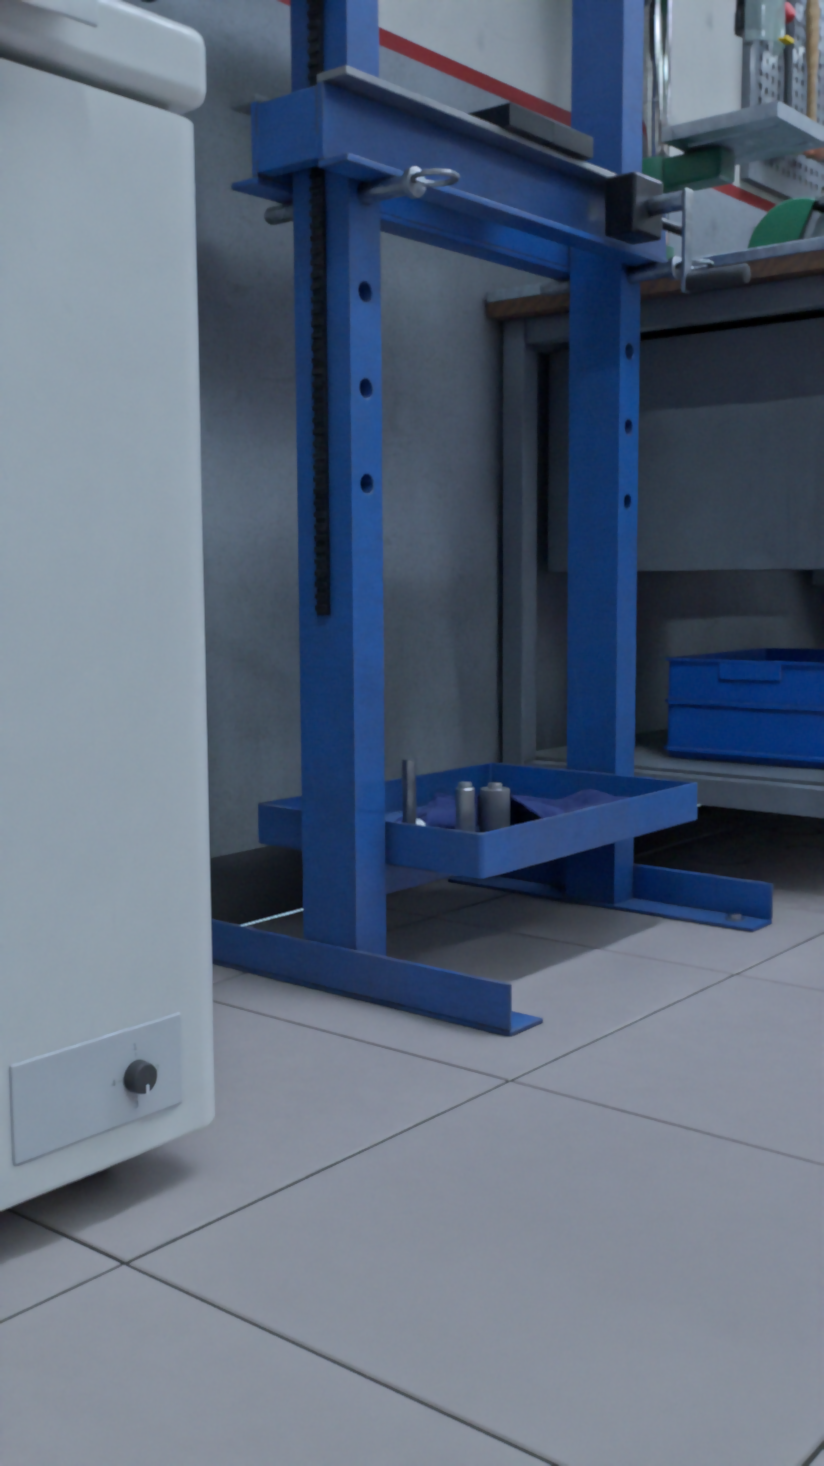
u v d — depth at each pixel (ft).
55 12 2.878
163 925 3.422
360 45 4.827
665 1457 2.460
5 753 3.045
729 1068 4.392
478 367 7.275
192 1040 3.520
